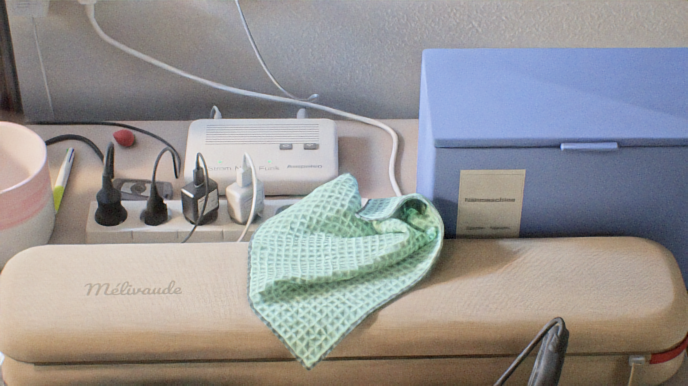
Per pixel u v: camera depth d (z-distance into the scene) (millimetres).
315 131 1895
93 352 1528
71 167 1888
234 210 1732
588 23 1926
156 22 1911
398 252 1584
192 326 1527
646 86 1650
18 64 1946
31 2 1832
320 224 1649
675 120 1601
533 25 1926
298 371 1555
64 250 1609
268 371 1553
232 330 1525
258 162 1845
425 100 1661
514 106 1619
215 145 1871
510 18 1919
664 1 1908
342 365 1552
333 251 1603
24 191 1670
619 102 1626
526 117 1603
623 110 1615
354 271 1566
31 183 1674
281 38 1930
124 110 1996
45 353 1526
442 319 1536
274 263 1590
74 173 1878
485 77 1661
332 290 1559
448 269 1590
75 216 1813
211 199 1734
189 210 1729
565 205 1634
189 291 1560
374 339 1533
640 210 1640
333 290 1559
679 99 1632
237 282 1571
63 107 1991
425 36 1933
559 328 1447
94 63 1948
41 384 1554
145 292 1558
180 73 1918
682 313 1552
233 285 1568
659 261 1603
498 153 1587
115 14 1902
